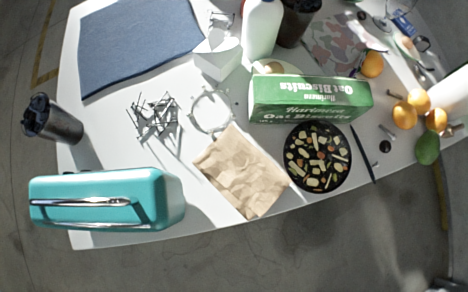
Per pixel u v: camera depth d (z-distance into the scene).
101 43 0.483
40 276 1.011
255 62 0.444
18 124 1.207
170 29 0.488
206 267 1.081
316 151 0.401
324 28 0.495
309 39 0.487
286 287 1.062
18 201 1.103
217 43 0.408
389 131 0.443
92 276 1.042
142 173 0.280
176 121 0.444
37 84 1.266
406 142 0.451
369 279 1.061
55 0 1.447
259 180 0.419
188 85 0.465
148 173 0.280
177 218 0.334
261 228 1.123
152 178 0.279
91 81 0.462
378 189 1.163
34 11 1.436
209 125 0.450
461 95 0.339
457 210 0.916
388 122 0.459
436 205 1.141
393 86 0.477
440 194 1.128
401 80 0.482
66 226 0.264
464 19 0.586
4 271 0.982
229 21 0.489
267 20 0.343
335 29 0.497
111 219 0.265
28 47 1.341
